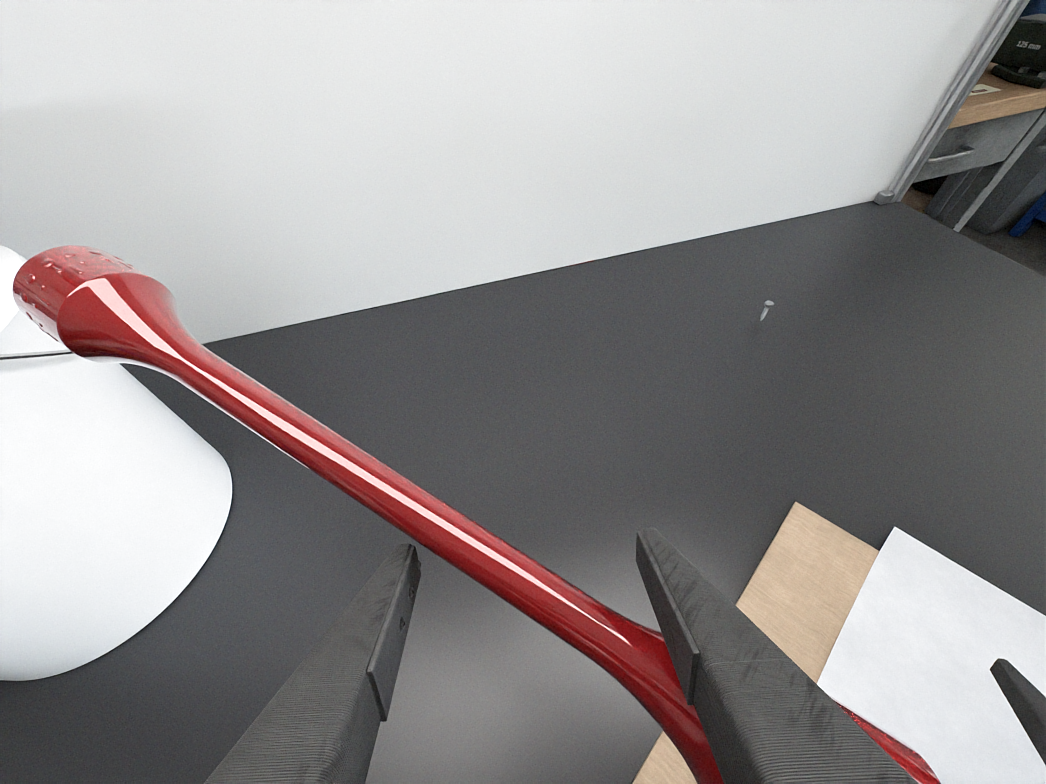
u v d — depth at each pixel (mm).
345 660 78
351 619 87
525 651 348
